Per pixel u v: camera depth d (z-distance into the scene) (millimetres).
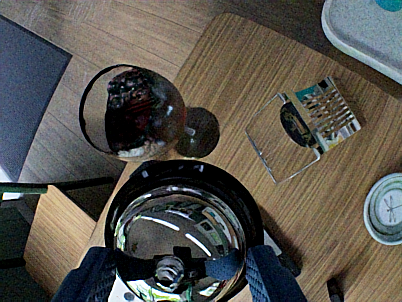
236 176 417
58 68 1537
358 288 346
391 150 344
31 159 1580
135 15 1384
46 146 1537
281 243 390
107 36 1434
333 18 381
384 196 337
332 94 377
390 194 334
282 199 394
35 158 1567
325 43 1075
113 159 1372
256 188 407
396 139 342
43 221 929
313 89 360
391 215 332
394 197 332
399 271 326
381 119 351
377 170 351
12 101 1679
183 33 1287
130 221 119
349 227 359
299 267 373
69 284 91
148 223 114
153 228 112
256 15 1177
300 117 310
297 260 381
